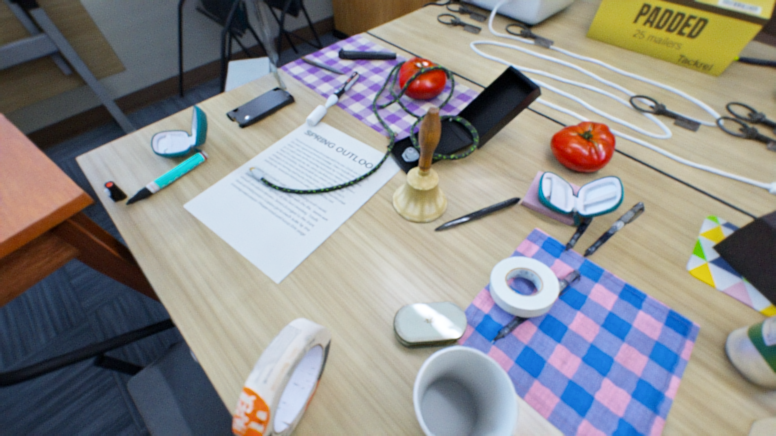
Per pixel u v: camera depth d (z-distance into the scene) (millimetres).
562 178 470
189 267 419
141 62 1754
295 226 456
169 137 546
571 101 636
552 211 460
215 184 504
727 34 640
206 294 397
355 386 336
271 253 430
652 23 703
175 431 543
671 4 665
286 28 2209
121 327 1119
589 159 482
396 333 344
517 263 396
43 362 482
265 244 439
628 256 428
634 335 365
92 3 1486
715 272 411
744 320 376
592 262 421
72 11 1239
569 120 600
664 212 471
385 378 341
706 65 690
